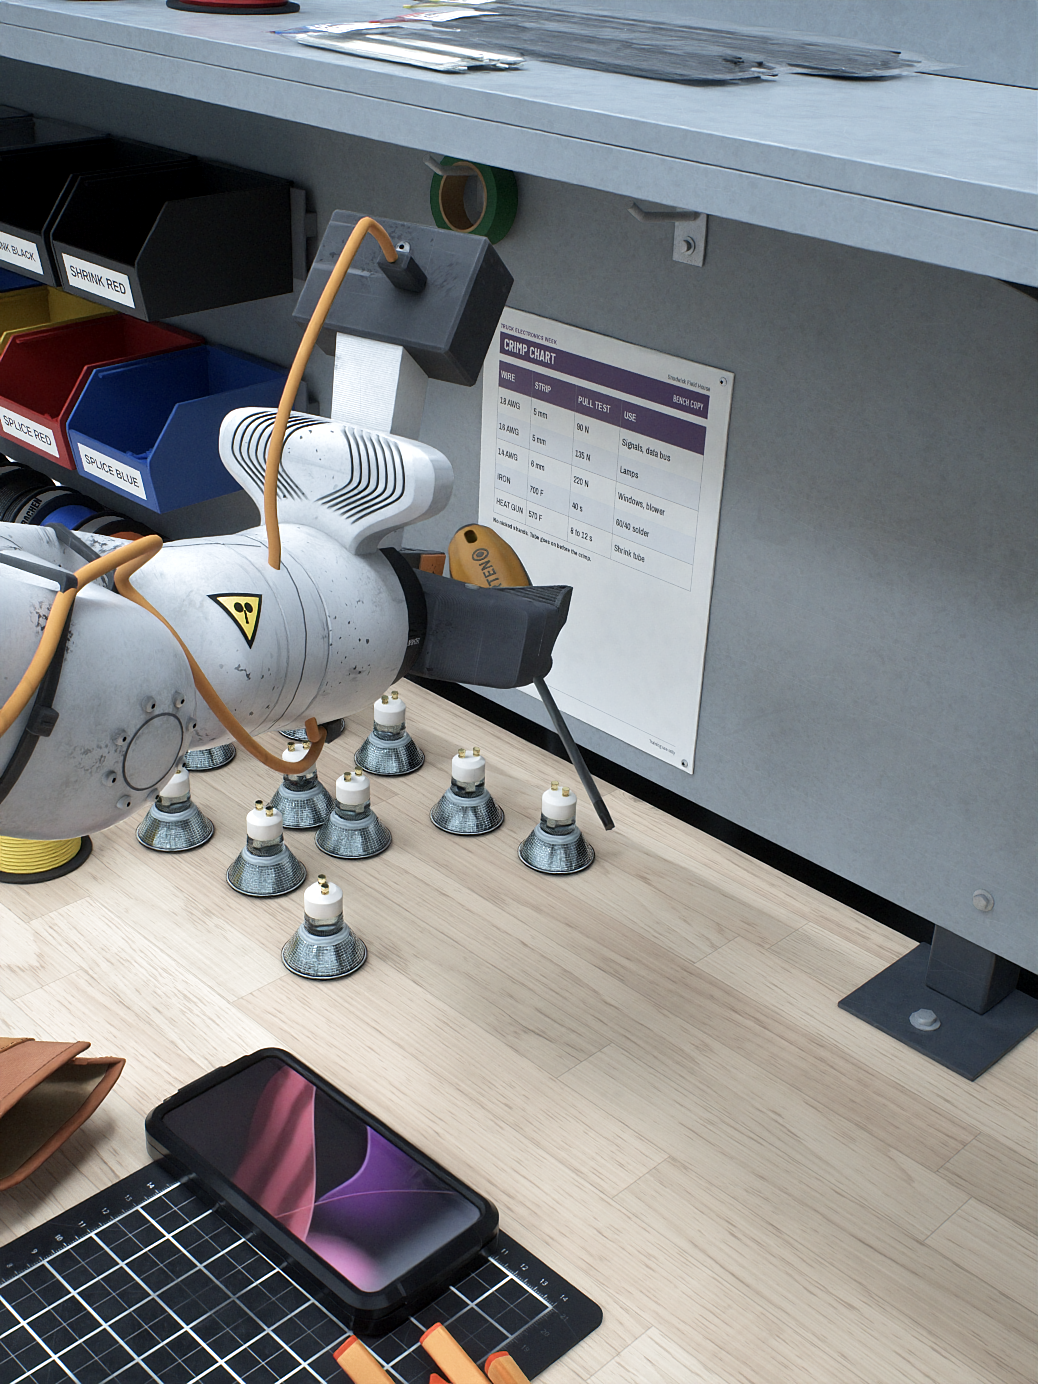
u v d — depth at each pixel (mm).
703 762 1059
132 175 1176
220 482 1202
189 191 1217
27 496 1388
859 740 965
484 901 1054
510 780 1190
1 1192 816
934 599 899
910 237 580
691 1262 795
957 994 972
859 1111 894
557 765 1212
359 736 1238
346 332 613
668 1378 734
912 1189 844
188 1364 727
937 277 841
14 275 1447
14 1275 767
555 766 1210
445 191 1039
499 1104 887
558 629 734
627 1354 745
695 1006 969
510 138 698
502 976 986
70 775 444
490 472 1115
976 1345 758
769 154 611
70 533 514
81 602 439
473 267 601
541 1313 760
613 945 1019
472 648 648
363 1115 841
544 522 1093
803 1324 764
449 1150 855
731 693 1024
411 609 634
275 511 554
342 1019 945
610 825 678
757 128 637
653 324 980
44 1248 782
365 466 593
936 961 976
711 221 929
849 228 596
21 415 1261
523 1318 757
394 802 1156
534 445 1078
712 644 1023
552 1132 870
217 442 1187
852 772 975
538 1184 836
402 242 612
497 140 704
